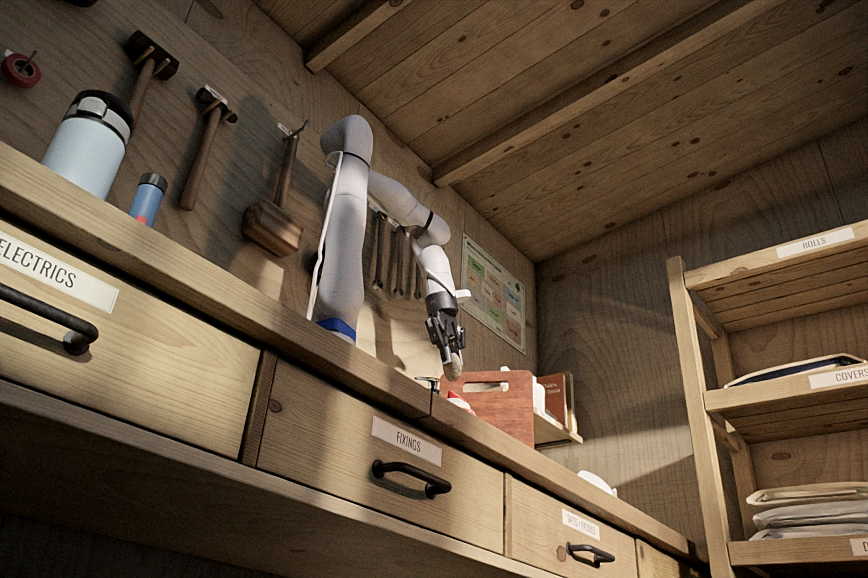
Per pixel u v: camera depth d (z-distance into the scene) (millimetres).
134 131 1282
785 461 1847
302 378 792
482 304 2302
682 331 1787
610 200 2449
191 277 662
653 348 2252
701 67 1986
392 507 853
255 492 713
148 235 636
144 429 624
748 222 2242
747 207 2270
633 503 2058
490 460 1060
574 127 2164
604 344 2379
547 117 2041
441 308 1549
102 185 799
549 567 1116
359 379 823
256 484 694
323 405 807
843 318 1920
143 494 760
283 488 720
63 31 1283
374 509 829
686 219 2400
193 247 1384
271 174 1631
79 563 1055
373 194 1578
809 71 2005
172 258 651
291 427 758
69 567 1042
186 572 1191
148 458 631
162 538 998
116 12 1395
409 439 917
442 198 2294
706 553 1654
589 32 1884
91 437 587
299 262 1623
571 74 1998
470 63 1959
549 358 2501
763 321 2027
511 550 1034
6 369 538
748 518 1798
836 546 1362
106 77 1331
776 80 2030
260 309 722
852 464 1746
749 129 2186
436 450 959
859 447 1753
